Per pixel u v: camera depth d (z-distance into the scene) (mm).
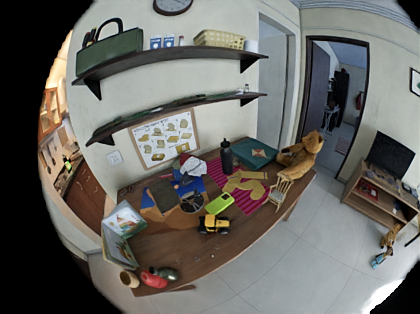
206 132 934
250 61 792
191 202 557
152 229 373
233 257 334
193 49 434
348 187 1223
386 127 785
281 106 1813
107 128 308
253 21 723
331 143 2650
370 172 891
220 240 398
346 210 1072
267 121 2135
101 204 755
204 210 524
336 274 432
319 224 1012
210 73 753
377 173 868
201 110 832
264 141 2365
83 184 489
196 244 367
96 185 808
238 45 577
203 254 332
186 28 476
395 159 659
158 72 519
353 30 597
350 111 4007
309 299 293
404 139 563
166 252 298
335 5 505
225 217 455
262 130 2303
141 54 278
